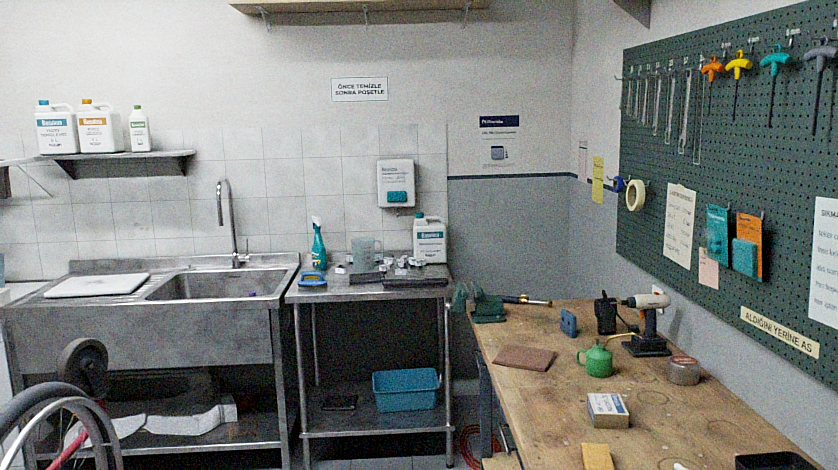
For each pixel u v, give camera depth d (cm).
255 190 316.9
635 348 200.2
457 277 332.1
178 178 313.8
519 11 306.9
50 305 262.5
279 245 323.1
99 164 310.5
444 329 277.3
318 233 308.0
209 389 320.0
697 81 181.1
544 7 307.1
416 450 306.5
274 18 301.8
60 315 261.3
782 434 149.2
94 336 264.4
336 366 338.6
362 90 310.4
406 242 326.2
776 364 151.6
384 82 310.2
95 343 160.0
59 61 300.7
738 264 154.4
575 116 310.8
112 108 294.4
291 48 304.9
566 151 321.8
